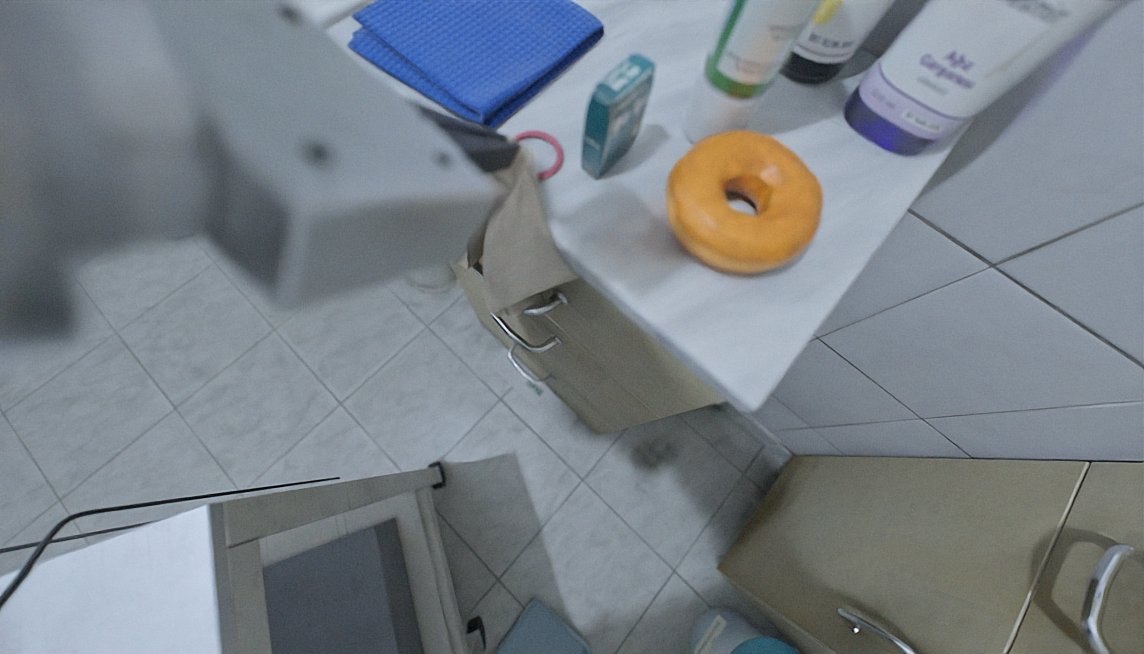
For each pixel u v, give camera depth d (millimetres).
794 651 721
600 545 950
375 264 110
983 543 452
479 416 1035
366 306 1120
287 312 95
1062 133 282
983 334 425
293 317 1102
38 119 58
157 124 71
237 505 320
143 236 81
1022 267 356
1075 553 379
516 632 885
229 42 96
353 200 86
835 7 251
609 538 955
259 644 299
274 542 734
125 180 70
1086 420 413
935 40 224
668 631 899
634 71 215
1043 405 434
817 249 256
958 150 330
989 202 340
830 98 298
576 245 250
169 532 286
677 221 230
